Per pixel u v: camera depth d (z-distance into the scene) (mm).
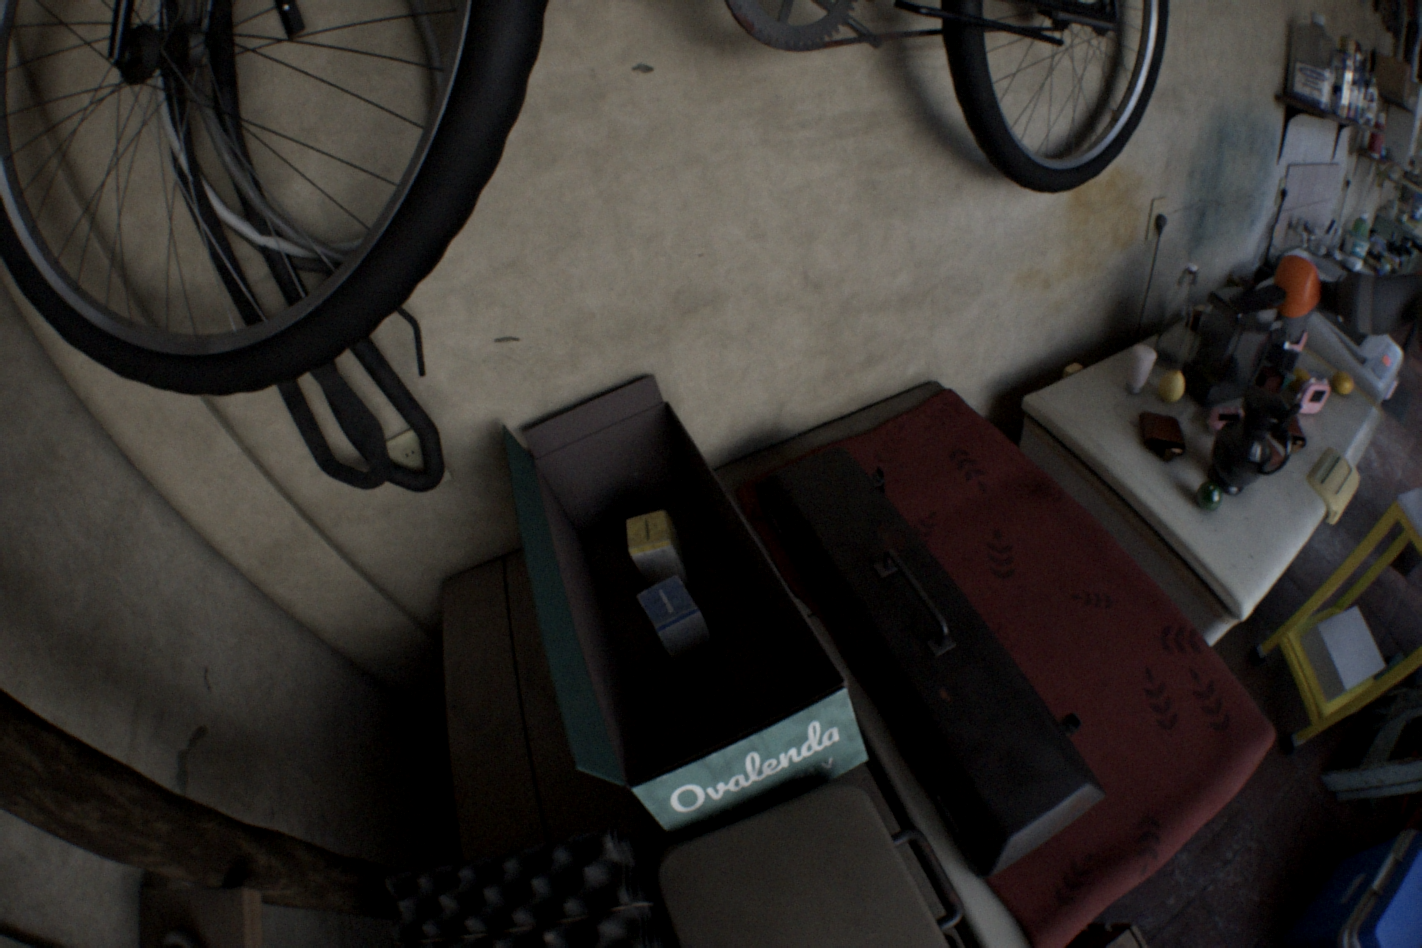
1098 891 379
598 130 571
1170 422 830
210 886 275
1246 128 850
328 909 404
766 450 1009
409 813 905
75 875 183
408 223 319
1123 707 528
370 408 693
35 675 255
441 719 1231
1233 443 672
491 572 935
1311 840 685
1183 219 1009
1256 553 628
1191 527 707
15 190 160
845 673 677
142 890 258
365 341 581
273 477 685
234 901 272
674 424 860
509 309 686
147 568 512
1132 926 441
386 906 483
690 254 727
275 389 608
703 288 770
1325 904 486
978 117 559
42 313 233
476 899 402
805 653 617
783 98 611
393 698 1076
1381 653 899
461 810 621
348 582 847
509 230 616
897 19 561
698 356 845
